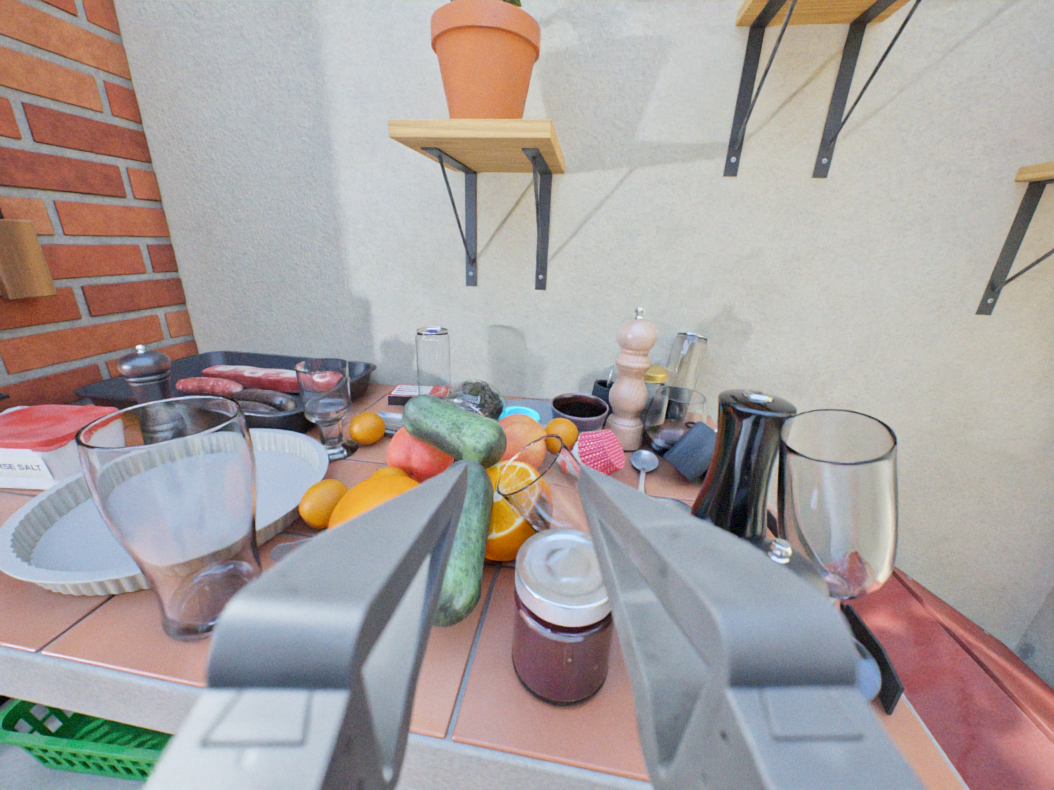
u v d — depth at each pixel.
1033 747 0.502
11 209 0.612
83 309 0.713
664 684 0.084
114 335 0.762
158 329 0.840
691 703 0.083
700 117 0.642
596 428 0.605
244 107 0.743
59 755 0.539
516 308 0.787
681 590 0.069
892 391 0.732
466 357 0.837
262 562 0.395
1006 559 0.802
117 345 0.768
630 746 0.261
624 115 0.657
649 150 0.667
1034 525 0.771
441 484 0.109
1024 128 0.587
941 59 0.577
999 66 0.570
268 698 0.053
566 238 0.732
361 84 0.701
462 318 0.811
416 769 0.273
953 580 0.833
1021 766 0.495
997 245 0.637
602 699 0.288
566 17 0.627
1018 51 0.562
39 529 0.413
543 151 0.533
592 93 0.654
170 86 0.751
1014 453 0.735
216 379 0.752
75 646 0.309
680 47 0.617
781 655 0.057
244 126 0.754
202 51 0.722
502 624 0.341
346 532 0.079
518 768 0.255
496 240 0.751
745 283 0.711
